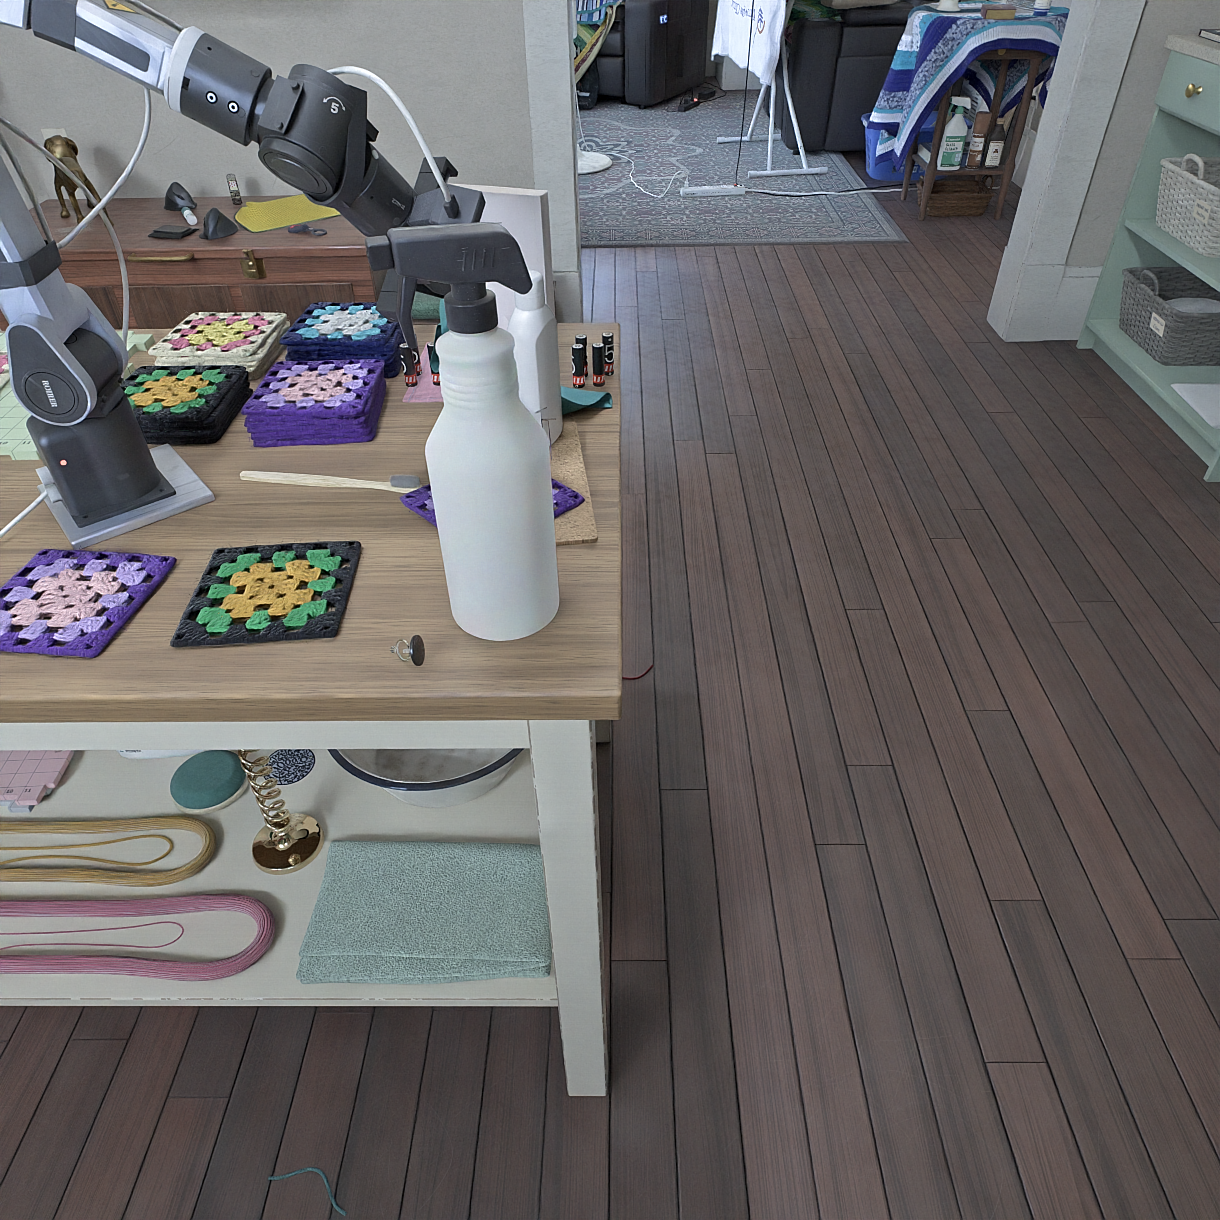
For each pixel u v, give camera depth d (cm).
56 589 74.8
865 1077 116.7
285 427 93.1
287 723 72.6
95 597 74.8
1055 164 260.0
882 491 225.4
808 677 174.3
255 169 265.0
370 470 90.2
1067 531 210.8
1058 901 135.9
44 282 72.9
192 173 265.8
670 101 604.9
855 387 270.5
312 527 82.5
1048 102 262.3
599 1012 100.6
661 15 553.7
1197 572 197.6
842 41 445.0
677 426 253.8
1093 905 135.2
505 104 253.3
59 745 74.6
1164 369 254.0
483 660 68.1
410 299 54.6
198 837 121.5
